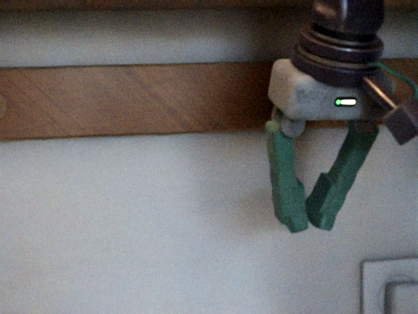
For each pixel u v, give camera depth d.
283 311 0.909
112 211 0.861
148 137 0.863
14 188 0.839
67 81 0.821
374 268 0.916
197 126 0.852
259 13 0.876
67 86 0.822
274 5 0.839
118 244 0.865
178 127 0.848
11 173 0.837
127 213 0.865
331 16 0.601
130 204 0.864
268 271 0.901
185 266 0.882
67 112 0.824
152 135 0.863
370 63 0.607
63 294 0.858
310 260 0.910
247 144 0.885
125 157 0.859
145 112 0.840
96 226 0.859
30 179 0.841
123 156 0.859
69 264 0.857
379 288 0.920
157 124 0.843
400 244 0.931
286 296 0.908
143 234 0.870
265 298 0.903
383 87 0.604
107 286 0.867
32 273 0.850
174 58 0.861
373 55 0.610
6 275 0.844
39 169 0.842
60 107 0.822
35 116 0.818
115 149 0.857
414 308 0.904
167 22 0.857
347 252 0.919
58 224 0.851
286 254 0.904
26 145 0.838
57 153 0.845
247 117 0.862
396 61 0.891
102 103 0.830
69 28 0.837
